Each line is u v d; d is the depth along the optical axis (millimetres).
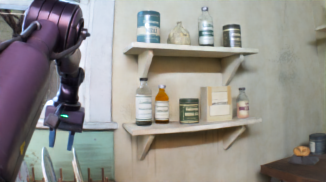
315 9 1681
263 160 1259
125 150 1014
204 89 1118
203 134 1168
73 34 286
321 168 935
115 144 1005
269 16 1514
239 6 1438
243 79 1330
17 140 144
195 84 1216
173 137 1109
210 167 1137
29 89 174
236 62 1170
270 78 1404
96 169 932
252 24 1444
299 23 1615
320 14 1635
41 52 211
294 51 1534
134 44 942
